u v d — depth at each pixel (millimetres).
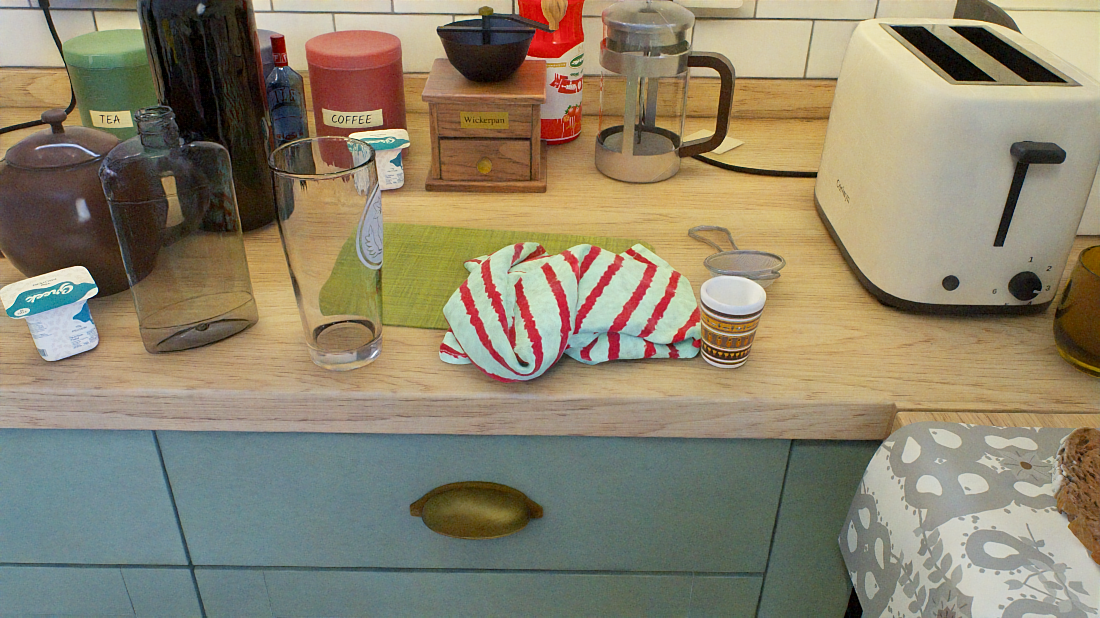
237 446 721
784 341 733
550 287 709
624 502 751
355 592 811
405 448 721
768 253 809
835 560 786
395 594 813
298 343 722
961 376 695
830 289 805
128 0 1111
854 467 729
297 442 718
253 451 723
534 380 683
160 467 734
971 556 538
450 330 714
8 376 679
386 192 969
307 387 672
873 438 687
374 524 766
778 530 767
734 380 687
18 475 739
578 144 1094
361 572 798
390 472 735
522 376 654
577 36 1036
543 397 669
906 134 718
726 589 806
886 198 751
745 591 807
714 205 952
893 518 613
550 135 1079
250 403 672
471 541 776
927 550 569
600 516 759
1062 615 496
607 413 675
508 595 812
